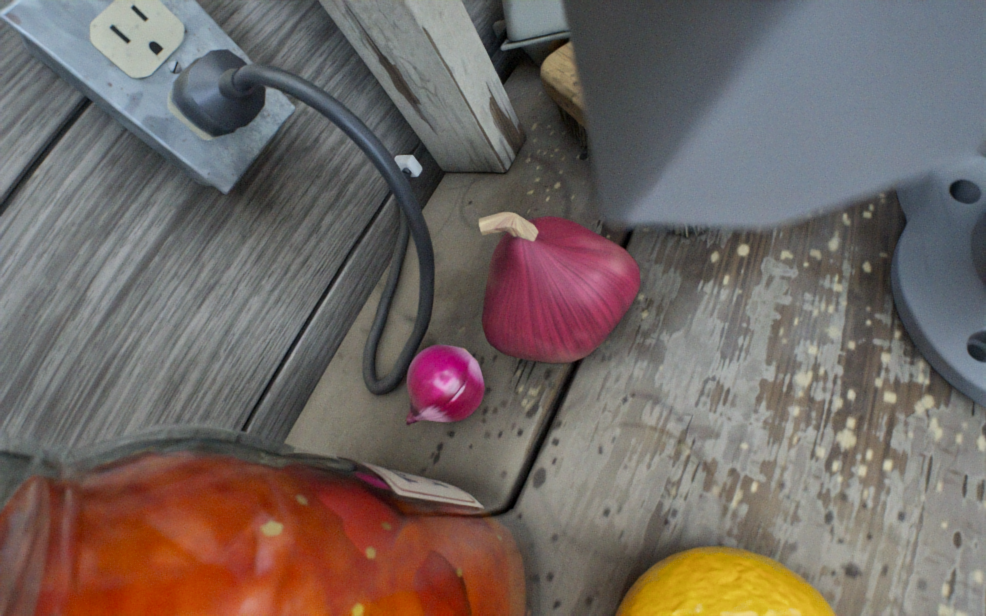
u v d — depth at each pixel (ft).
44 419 0.542
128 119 0.495
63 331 0.548
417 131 0.900
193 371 0.737
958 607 0.284
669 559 0.345
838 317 0.461
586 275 0.470
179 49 0.490
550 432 0.577
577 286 0.468
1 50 0.406
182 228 0.666
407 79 0.753
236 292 0.774
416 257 0.904
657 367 0.547
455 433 0.645
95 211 0.551
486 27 1.138
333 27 0.784
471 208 0.899
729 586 0.283
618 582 0.444
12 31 0.408
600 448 0.531
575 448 0.547
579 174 0.795
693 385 0.513
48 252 0.510
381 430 0.717
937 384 0.372
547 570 0.486
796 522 0.389
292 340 0.900
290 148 0.789
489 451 0.603
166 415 0.709
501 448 0.597
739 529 0.413
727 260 0.570
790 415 0.442
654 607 0.304
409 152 1.037
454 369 0.569
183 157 0.538
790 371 0.463
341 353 0.867
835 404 0.422
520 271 0.484
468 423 0.643
